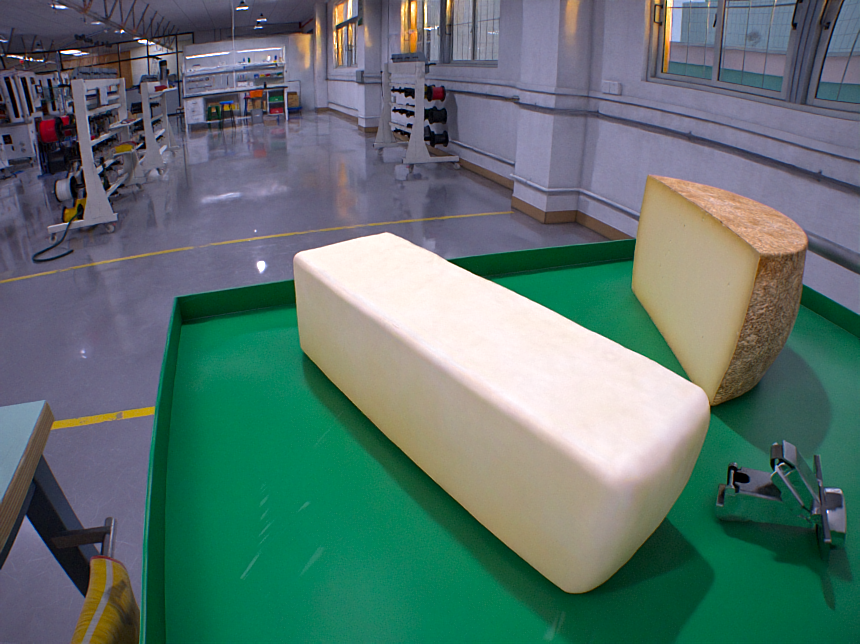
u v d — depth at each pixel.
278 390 0.352
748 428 0.313
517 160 3.964
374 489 0.272
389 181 4.928
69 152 3.348
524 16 3.421
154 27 12.117
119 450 1.481
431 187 4.718
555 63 3.219
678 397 0.207
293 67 12.553
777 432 0.306
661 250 0.437
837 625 0.178
